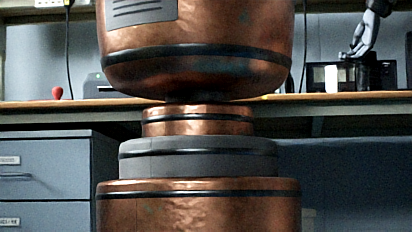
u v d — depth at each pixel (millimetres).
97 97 2409
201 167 1608
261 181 1595
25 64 2913
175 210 1559
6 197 2118
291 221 1646
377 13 2081
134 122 2336
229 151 1619
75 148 2111
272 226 1600
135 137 2731
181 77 1621
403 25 2786
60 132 2119
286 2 1716
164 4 1599
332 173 2764
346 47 2800
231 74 1627
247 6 1622
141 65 1632
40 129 2571
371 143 2760
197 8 1593
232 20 1607
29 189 2113
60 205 2101
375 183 2746
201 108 1663
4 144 2132
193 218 1554
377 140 2759
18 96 2904
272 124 2519
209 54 1597
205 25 1594
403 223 2724
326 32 2812
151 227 1570
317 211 2758
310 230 2294
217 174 1610
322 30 2814
